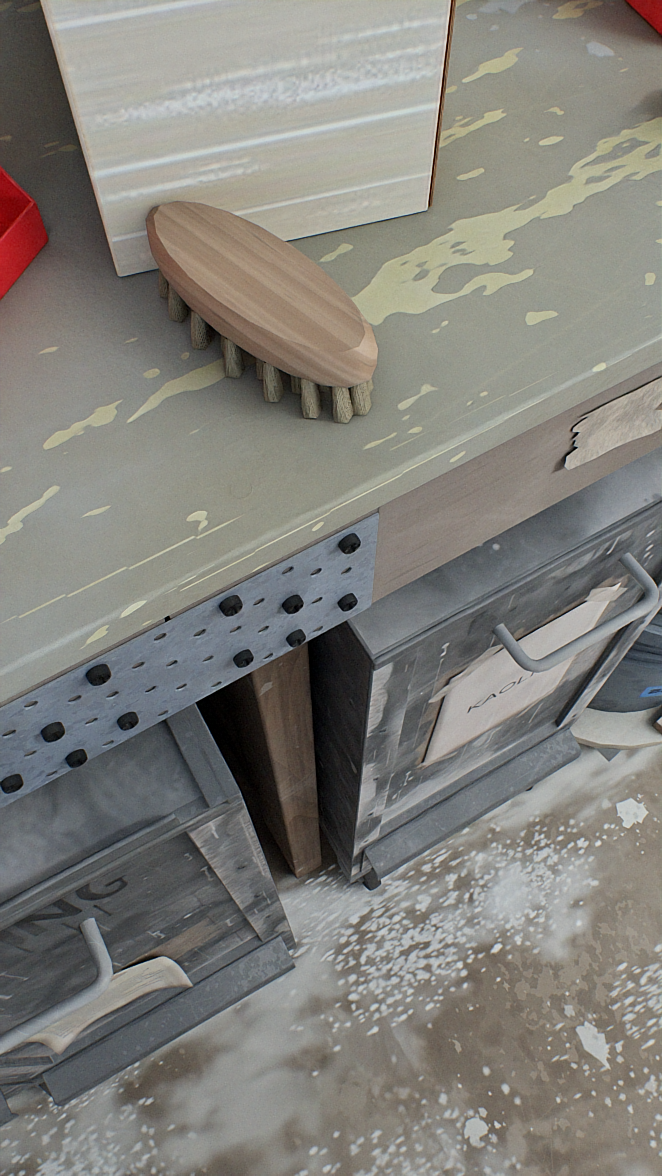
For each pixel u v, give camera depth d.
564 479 0.409
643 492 0.479
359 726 0.554
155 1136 1.004
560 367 0.329
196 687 0.371
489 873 1.132
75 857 0.390
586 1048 1.039
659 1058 1.034
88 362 0.333
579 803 1.171
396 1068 1.032
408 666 0.483
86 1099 1.021
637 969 1.078
